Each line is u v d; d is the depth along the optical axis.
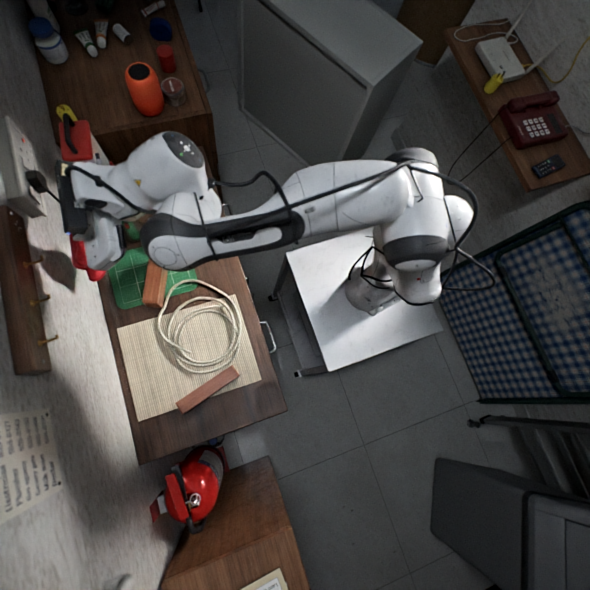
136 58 1.140
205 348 1.010
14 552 0.430
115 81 1.110
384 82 1.467
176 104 1.102
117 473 0.783
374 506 1.714
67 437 0.625
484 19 1.439
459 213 0.633
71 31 1.139
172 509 0.920
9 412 0.496
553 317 1.423
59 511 0.540
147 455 0.929
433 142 1.925
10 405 0.502
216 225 0.518
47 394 0.603
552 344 1.453
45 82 1.082
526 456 1.855
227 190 2.050
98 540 0.624
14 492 0.458
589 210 1.210
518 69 1.242
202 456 1.117
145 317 1.017
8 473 0.457
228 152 2.113
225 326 1.032
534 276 1.453
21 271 0.580
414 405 1.858
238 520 1.015
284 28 1.516
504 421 1.711
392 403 1.848
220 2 2.395
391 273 0.914
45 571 0.473
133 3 1.194
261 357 1.025
